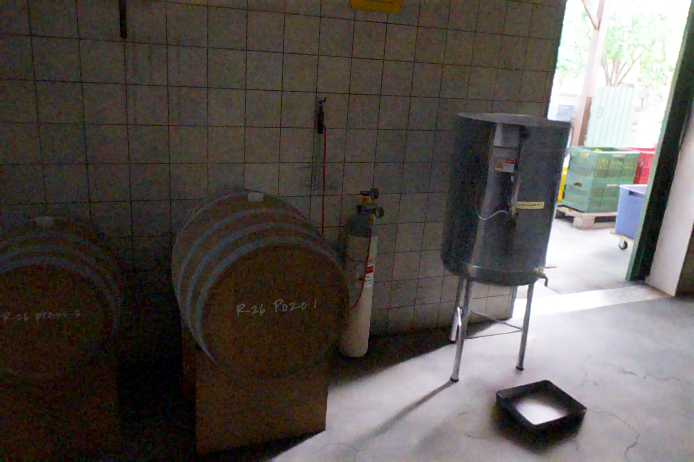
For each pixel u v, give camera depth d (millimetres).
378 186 2625
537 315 3261
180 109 2195
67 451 1882
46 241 1690
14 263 1577
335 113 2438
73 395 1832
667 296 3683
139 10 2039
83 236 1818
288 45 2275
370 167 2580
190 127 2230
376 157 2576
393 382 2486
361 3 2330
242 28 2190
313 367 1864
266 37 2234
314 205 2533
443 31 2510
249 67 2244
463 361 2703
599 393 2517
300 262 1761
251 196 1952
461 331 2464
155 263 2343
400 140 2595
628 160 5099
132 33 2053
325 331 1874
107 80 2069
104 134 2121
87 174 2141
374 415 2249
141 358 2447
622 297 3612
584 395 2493
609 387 2571
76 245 1735
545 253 2388
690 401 2506
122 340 2390
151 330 2425
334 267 1778
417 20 2448
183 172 2273
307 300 1812
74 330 1693
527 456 2077
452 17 2506
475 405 2363
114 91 2089
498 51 2645
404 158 2632
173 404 2224
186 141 2240
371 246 2507
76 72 2024
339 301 1859
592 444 2170
